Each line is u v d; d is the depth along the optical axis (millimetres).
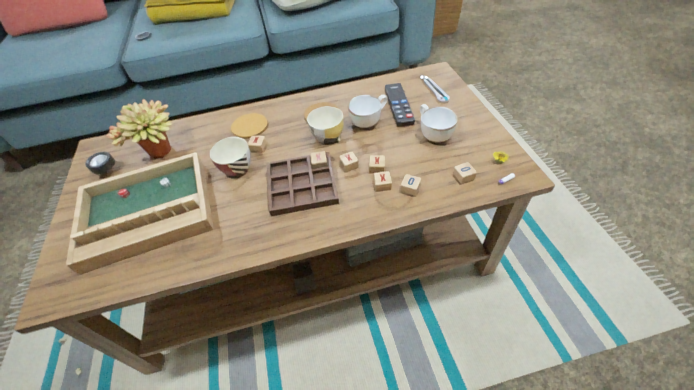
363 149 889
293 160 857
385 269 1003
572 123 1533
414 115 960
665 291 1041
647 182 1300
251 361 995
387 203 773
